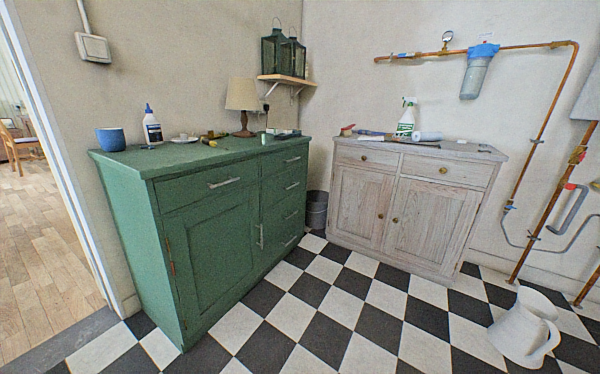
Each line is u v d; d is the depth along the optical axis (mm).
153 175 601
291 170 1257
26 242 1554
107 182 795
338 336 993
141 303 1060
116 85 818
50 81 679
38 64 651
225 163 825
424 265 1295
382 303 1170
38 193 2348
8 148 2914
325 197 1963
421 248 1284
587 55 1003
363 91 1590
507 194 1303
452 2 1200
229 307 1092
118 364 857
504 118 1217
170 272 727
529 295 950
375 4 1399
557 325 1083
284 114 1768
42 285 1204
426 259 1282
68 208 930
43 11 638
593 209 1129
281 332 1001
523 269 1355
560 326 1078
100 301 1122
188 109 1075
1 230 1681
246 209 1002
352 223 1499
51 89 684
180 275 764
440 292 1254
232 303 1106
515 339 910
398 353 934
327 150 1892
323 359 900
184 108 1057
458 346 969
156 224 650
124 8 789
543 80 1098
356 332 1014
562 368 899
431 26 1278
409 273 1392
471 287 1298
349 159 1368
